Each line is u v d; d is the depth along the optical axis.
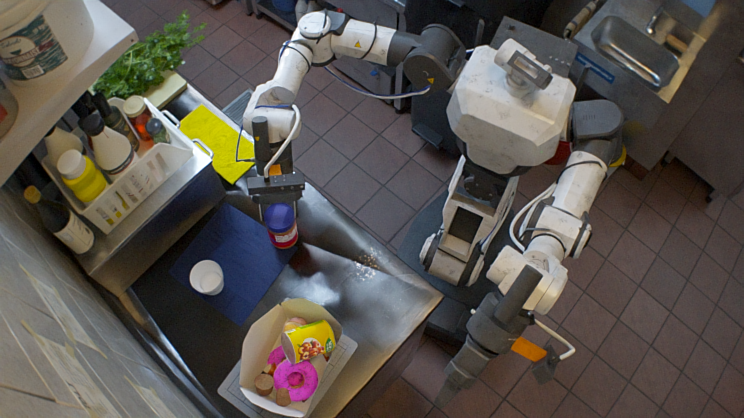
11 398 0.376
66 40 0.961
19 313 0.572
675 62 1.799
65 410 0.469
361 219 2.472
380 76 2.576
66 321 0.754
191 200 1.365
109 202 1.187
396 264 1.397
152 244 1.341
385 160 2.607
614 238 2.423
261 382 1.175
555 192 1.119
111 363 0.810
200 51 2.941
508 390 2.129
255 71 2.862
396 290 1.367
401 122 2.705
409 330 1.321
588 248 2.402
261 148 1.154
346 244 1.422
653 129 2.262
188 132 1.576
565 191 1.096
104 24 1.071
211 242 1.424
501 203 1.516
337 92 2.791
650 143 2.336
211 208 1.468
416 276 1.383
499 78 1.168
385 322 1.331
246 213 1.462
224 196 1.483
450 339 2.089
